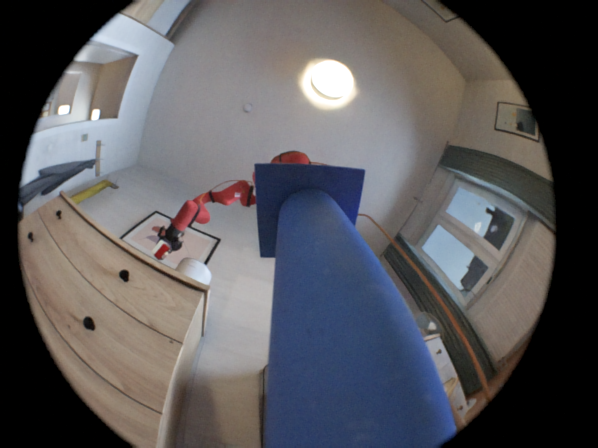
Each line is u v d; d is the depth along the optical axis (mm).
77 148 518
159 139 1543
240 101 1431
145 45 518
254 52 1125
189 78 1206
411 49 870
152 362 178
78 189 676
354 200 315
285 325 94
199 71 1179
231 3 615
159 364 184
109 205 864
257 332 771
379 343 58
